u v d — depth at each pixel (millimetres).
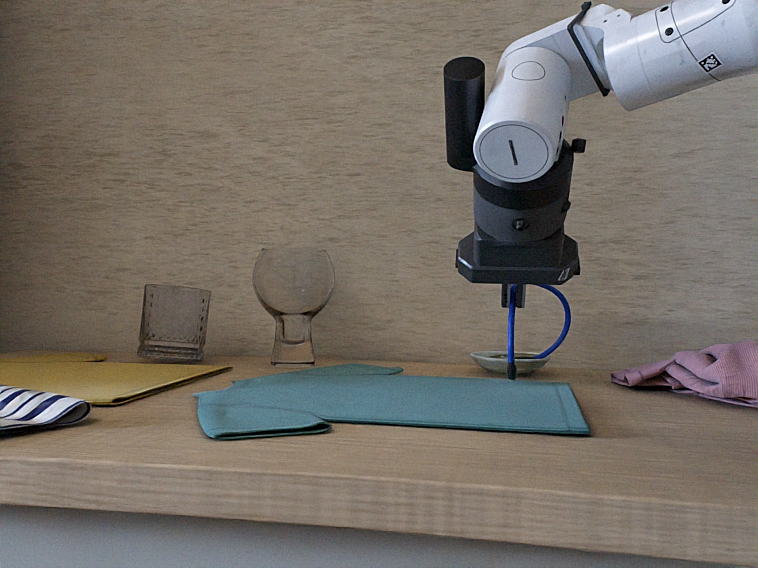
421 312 1023
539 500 413
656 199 960
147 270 1103
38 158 1132
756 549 393
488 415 605
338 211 1043
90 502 468
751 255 940
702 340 953
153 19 1090
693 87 541
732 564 395
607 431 576
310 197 1051
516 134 569
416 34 1016
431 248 1018
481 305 1007
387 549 471
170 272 1096
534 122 559
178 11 1083
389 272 1031
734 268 944
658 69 532
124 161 1105
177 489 456
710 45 510
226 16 1069
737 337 945
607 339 975
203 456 477
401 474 438
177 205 1091
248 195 1069
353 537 475
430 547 465
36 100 1130
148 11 1092
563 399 694
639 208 964
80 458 472
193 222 1087
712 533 396
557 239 703
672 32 520
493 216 672
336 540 477
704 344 953
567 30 599
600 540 408
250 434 534
